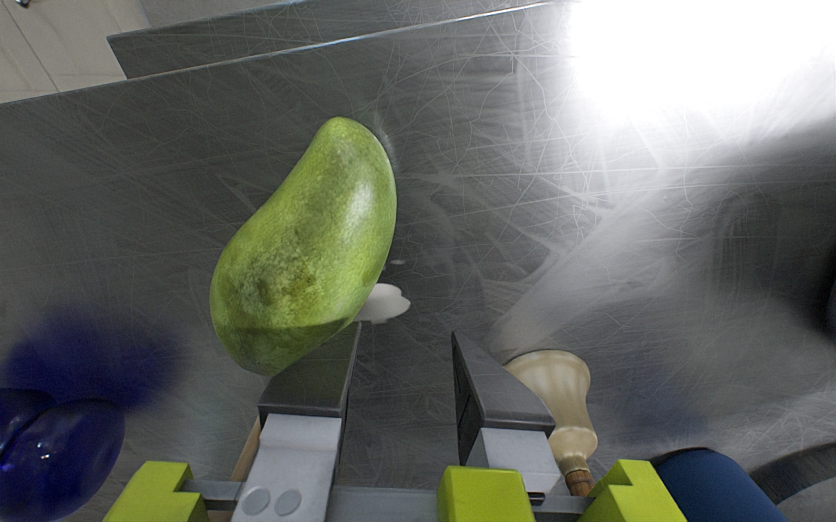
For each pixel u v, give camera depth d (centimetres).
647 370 26.5
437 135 17.0
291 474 9.2
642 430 30.5
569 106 16.6
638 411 29.0
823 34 15.4
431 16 18.6
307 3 18.1
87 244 19.3
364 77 15.6
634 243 20.6
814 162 18.5
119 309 21.6
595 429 30.1
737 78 16.2
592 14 14.7
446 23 14.7
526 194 18.8
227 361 24.3
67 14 58.9
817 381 27.9
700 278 22.1
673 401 28.5
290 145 17.0
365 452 30.5
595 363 25.8
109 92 15.5
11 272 20.0
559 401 22.7
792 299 23.4
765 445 32.5
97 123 16.1
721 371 26.8
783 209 19.8
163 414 26.9
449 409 27.9
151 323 22.3
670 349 25.4
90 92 15.5
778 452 33.2
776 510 27.3
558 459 21.4
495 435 10.8
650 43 15.4
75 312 21.6
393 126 16.7
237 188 18.0
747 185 19.0
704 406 29.0
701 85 16.3
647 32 15.1
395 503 9.3
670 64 15.8
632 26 15.0
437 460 31.6
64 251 19.4
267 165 17.4
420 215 19.2
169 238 19.3
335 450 9.9
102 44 64.9
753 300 23.3
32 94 50.7
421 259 20.6
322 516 8.4
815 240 21.0
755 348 25.7
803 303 23.6
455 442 30.3
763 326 24.5
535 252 20.7
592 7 14.6
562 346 24.8
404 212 19.0
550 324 23.7
